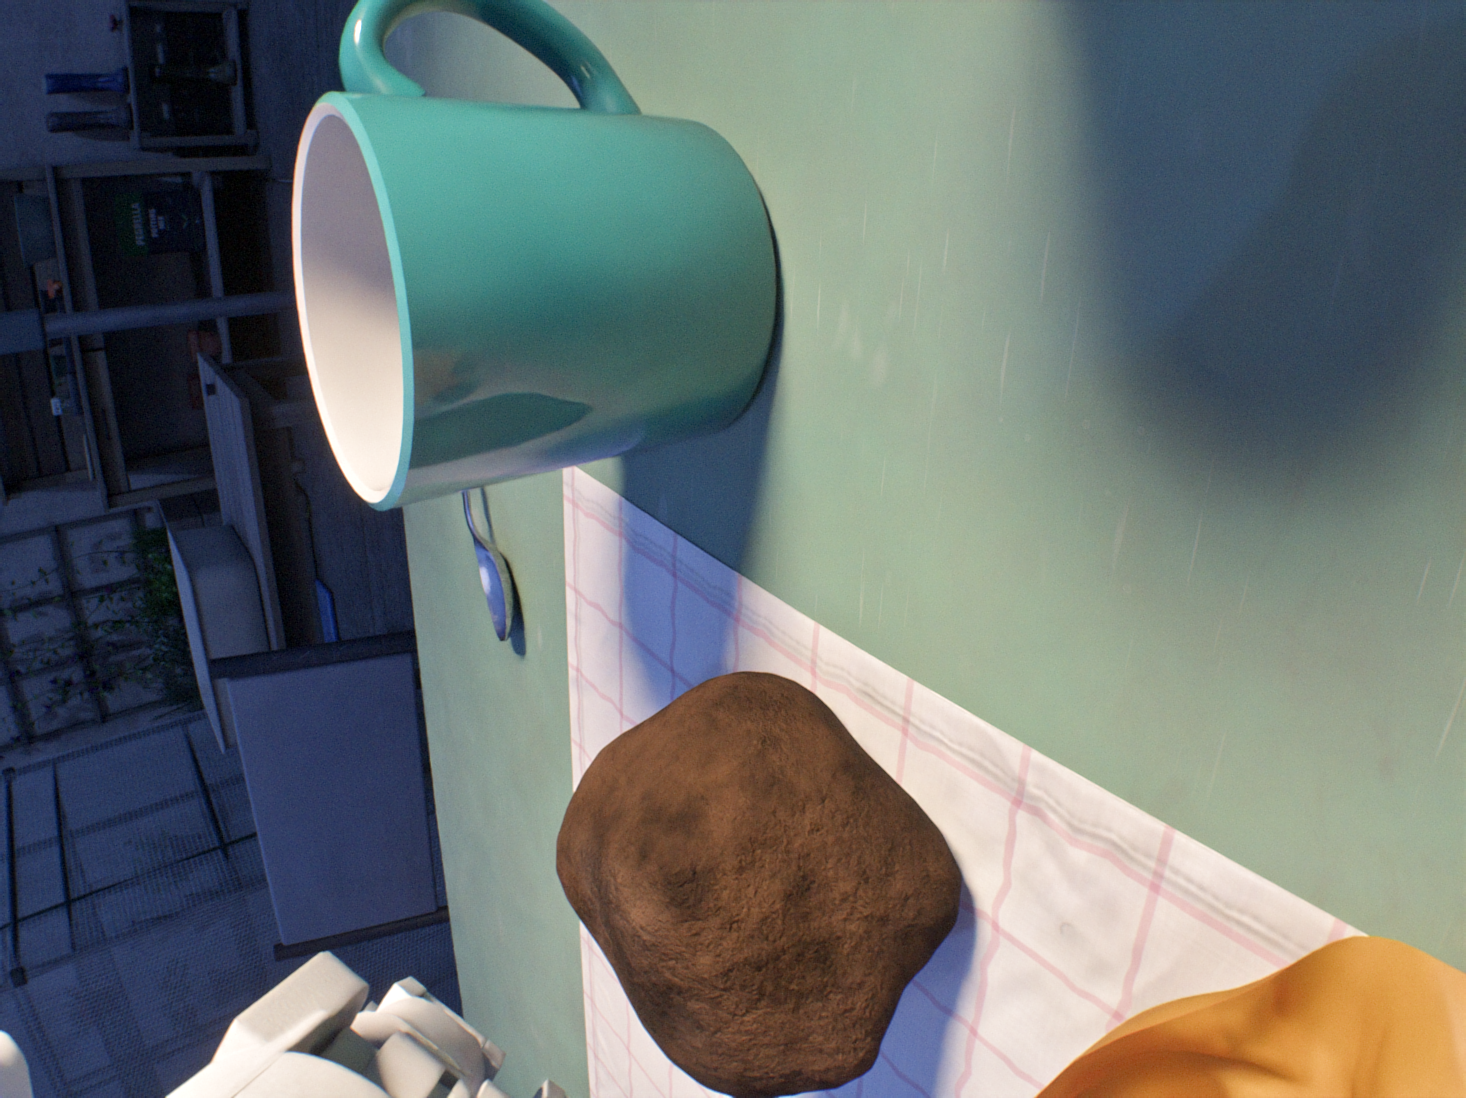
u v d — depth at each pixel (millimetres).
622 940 185
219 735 1705
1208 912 151
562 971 422
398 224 149
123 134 3570
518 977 482
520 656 384
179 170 3319
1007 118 155
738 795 182
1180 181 133
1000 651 179
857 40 177
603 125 189
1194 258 134
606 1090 408
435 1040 73
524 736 399
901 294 182
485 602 405
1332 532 125
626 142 188
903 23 168
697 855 176
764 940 173
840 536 210
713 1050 181
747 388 215
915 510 190
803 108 193
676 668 280
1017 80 152
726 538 246
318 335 210
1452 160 104
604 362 181
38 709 3953
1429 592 116
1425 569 116
